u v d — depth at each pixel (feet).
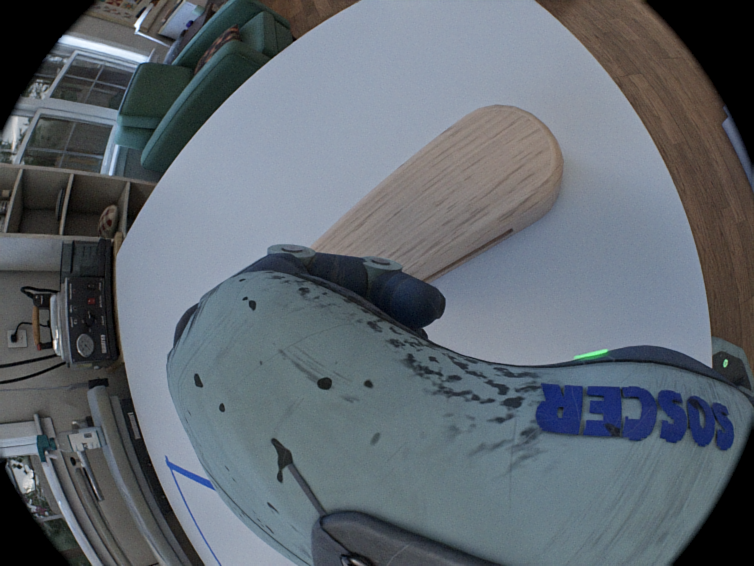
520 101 0.443
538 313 0.453
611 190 0.373
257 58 2.738
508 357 0.479
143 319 1.314
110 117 3.469
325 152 0.669
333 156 0.657
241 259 0.818
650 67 1.539
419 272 0.445
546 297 0.446
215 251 0.894
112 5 2.276
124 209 2.852
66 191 2.014
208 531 1.164
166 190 1.173
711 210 1.461
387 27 0.578
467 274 0.516
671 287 0.316
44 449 0.941
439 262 0.433
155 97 3.131
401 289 0.232
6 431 1.042
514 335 0.474
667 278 0.321
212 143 0.953
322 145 0.674
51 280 2.348
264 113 0.797
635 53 1.608
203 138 1.001
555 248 0.436
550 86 0.406
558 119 0.410
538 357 0.452
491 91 0.470
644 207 0.339
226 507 0.979
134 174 3.924
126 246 1.563
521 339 0.468
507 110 0.356
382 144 0.594
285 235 0.728
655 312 0.336
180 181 1.084
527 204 0.359
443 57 0.513
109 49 2.881
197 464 1.069
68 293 1.775
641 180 0.336
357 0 3.763
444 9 0.494
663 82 1.490
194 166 1.018
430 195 0.424
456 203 0.405
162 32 4.081
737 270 1.258
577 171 0.404
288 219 0.724
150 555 2.119
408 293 0.227
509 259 0.478
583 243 0.410
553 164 0.332
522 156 0.353
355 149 0.627
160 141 3.317
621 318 0.374
